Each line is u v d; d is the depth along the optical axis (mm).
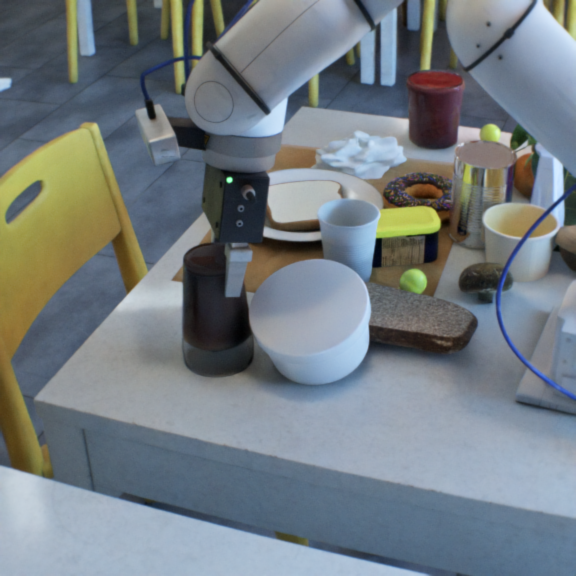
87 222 1634
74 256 1611
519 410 1051
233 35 912
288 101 3734
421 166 1524
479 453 998
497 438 1016
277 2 893
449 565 1004
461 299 1226
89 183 1630
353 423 1042
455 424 1036
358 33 933
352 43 938
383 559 1900
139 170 3291
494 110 3638
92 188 1637
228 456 1025
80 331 2547
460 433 1024
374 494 984
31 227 1510
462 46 829
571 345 1015
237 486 1048
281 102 999
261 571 878
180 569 881
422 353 1138
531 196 1297
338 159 1481
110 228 1681
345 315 1057
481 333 1167
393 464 989
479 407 1057
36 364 2435
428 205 1356
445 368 1115
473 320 1131
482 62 825
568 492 947
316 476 998
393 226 1270
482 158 1285
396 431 1030
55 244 1567
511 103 839
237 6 4714
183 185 3194
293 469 1004
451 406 1060
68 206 1592
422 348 1121
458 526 975
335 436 1026
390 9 931
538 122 839
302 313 1068
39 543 907
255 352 1147
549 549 952
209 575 875
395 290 1192
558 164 1277
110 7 4778
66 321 2585
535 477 966
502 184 1278
